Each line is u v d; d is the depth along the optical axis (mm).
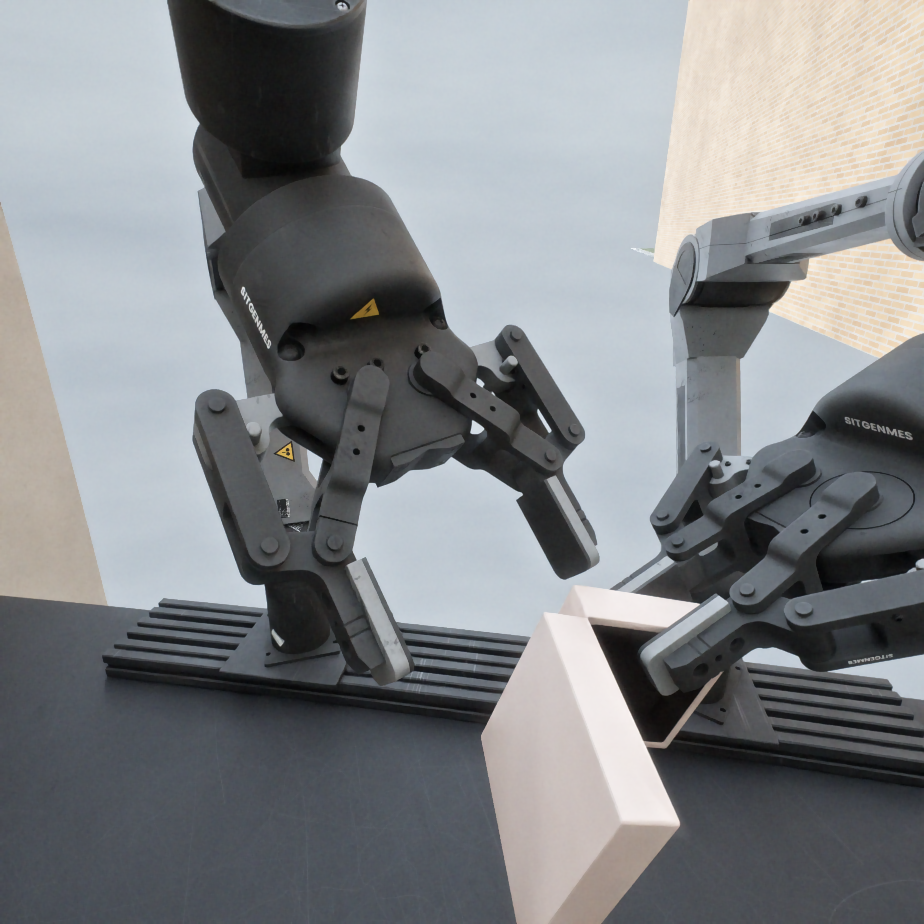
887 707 589
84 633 728
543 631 201
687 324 534
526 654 209
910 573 189
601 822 152
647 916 438
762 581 211
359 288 196
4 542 1367
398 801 519
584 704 172
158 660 639
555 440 242
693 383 549
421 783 536
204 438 180
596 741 162
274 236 199
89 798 524
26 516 1417
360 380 199
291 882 457
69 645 708
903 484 217
